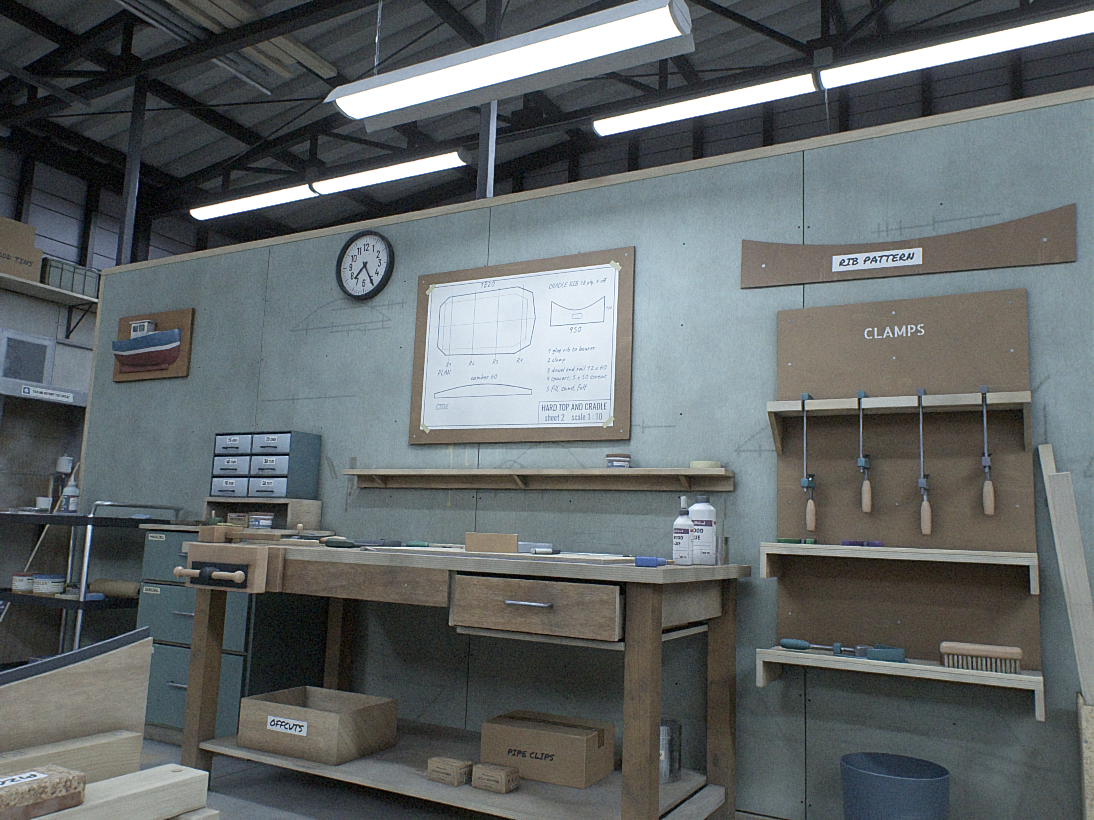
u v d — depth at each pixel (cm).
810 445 269.5
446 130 664.5
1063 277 244.0
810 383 272.2
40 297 624.0
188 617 337.3
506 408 326.9
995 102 548.1
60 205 652.5
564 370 316.9
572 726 258.9
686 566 231.2
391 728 282.1
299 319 389.2
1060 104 250.6
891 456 257.6
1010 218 252.7
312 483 365.7
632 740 208.1
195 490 407.1
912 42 421.0
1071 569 206.2
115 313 456.2
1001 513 241.6
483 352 335.6
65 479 587.1
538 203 334.6
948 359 253.7
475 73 276.9
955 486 248.1
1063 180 247.4
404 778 247.6
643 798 204.8
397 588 243.4
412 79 285.5
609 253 314.5
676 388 296.2
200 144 659.0
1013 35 398.3
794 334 276.8
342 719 260.8
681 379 295.7
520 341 328.0
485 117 356.2
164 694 337.9
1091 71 524.2
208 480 403.7
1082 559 205.1
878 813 218.9
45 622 434.6
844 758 238.1
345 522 359.7
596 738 252.5
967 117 262.3
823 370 270.8
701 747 275.2
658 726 211.2
